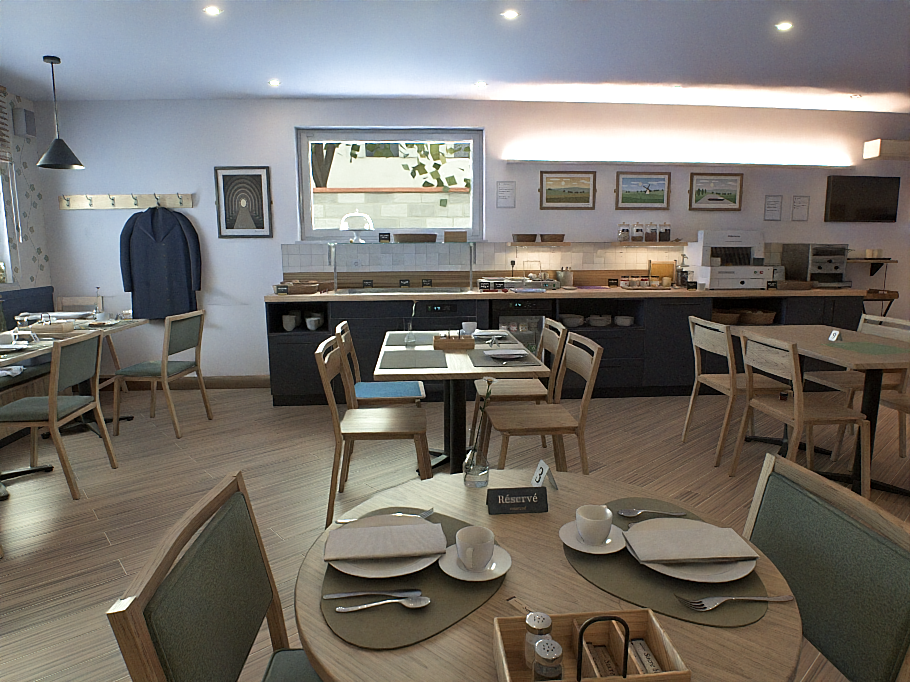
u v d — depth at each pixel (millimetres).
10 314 4387
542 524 1086
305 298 4411
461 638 768
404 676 698
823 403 2923
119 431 3973
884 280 5471
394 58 3805
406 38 3432
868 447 2678
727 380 3444
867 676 870
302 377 4536
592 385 2531
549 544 1013
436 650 745
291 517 2709
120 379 3814
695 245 4936
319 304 5045
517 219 5118
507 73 4159
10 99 4378
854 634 908
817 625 989
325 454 3537
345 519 1110
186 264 4902
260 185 4898
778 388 3260
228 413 4410
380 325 4511
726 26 3210
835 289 4821
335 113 4854
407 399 3122
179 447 3657
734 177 5182
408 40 3466
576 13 3056
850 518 974
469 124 4950
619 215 5177
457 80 4335
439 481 1290
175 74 4059
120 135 4755
